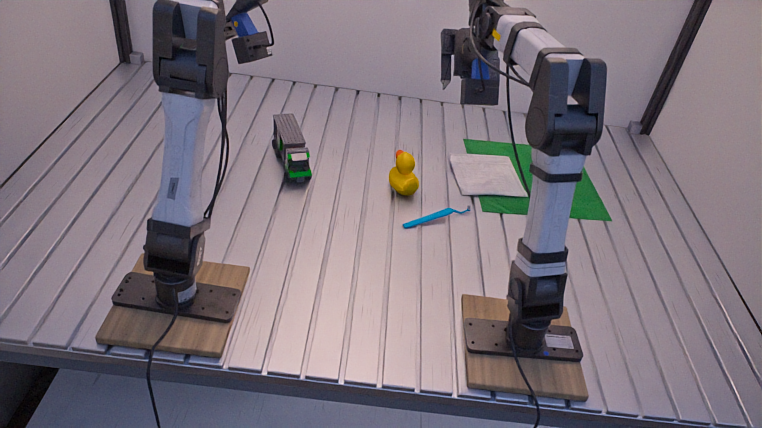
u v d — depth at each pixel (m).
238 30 1.061
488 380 0.929
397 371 0.939
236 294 0.989
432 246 1.186
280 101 1.566
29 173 1.204
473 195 1.351
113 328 0.915
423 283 1.101
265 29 1.573
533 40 0.866
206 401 1.465
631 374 0.995
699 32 1.479
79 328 0.937
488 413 0.968
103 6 1.487
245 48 1.046
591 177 1.467
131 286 0.973
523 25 0.901
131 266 1.041
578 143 0.830
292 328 0.979
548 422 0.976
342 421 1.470
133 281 0.982
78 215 1.136
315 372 0.918
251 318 0.985
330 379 0.914
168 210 0.881
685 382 0.995
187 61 0.825
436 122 1.584
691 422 0.940
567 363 0.976
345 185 1.310
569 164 0.835
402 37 1.568
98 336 0.900
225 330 0.940
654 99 1.615
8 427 1.597
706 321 1.117
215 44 0.809
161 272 0.914
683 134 1.496
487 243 1.216
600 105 0.814
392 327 1.008
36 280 0.988
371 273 1.104
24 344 0.900
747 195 1.211
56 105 1.330
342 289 1.063
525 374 0.948
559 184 0.844
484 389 0.930
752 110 1.229
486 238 1.228
